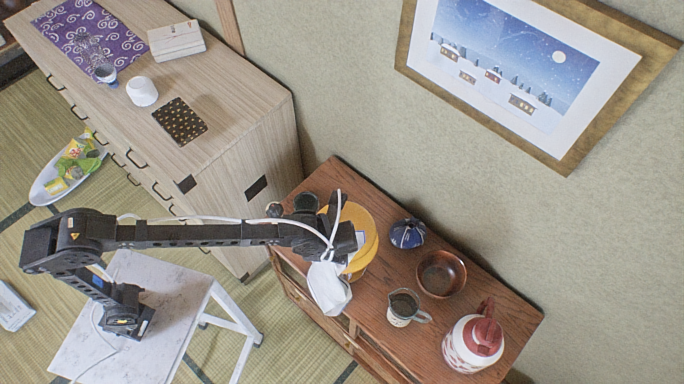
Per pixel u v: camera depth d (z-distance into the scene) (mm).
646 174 778
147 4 1700
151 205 2449
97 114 1534
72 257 721
